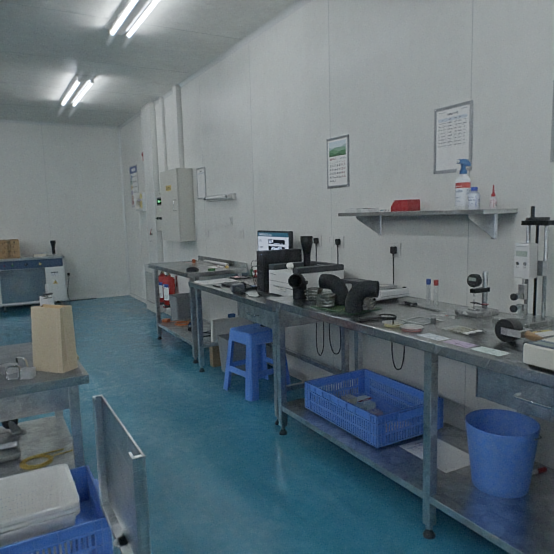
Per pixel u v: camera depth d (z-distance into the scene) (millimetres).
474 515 1857
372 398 3009
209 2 3582
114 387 3922
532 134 2202
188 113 5655
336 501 2295
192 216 5750
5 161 7589
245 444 2889
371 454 2344
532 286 2263
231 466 2639
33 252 7893
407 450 2372
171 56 4763
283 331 2928
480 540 1999
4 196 7627
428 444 1968
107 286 8485
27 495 1945
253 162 4433
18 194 7715
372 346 3256
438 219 2695
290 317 3147
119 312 7049
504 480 1946
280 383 2956
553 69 2099
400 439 2452
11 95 6085
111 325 6204
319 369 3812
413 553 1933
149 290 7095
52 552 1671
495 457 1939
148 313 6921
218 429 3101
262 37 4114
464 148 2506
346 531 2077
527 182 2241
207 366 4408
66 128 7948
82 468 2099
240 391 3761
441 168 2640
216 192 5178
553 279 2177
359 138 3190
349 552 1948
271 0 3575
